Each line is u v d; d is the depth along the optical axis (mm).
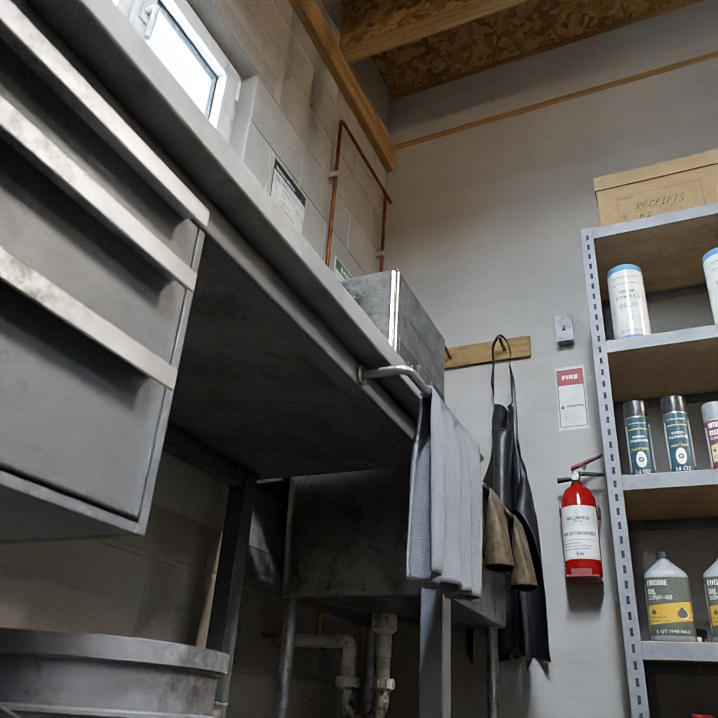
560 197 2914
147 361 637
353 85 3048
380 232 3220
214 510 1768
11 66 583
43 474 556
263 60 2366
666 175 2286
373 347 1132
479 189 3123
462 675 2249
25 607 1231
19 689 682
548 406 2528
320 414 1398
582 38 3260
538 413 2533
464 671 2251
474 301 2868
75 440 591
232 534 1673
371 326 1125
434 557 1064
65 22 623
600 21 3210
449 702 1335
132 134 663
